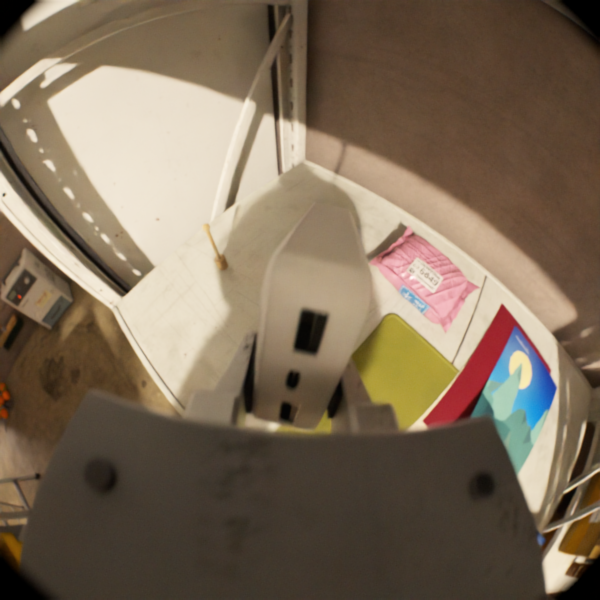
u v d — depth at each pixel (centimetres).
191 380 32.5
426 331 36.0
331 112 43.2
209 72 29.6
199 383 32.4
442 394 30.9
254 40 28.9
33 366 89.3
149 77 22.4
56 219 25.5
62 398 83.7
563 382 28.8
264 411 7.2
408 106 31.5
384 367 33.4
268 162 60.9
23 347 94.3
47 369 90.1
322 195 50.6
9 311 76.3
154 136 31.9
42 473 56.4
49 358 93.6
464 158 31.6
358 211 48.3
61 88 11.7
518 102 16.4
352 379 7.3
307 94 42.6
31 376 85.8
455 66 19.4
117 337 103.0
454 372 32.4
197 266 41.9
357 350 34.6
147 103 26.0
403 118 34.2
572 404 25.8
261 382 6.4
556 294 30.8
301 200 49.7
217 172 50.1
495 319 36.5
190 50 23.1
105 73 15.9
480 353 33.6
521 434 25.7
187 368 33.3
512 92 15.9
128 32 12.6
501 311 37.3
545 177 21.1
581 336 27.9
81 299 113.4
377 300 38.6
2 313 70.6
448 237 46.9
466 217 40.0
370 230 45.8
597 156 9.8
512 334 34.9
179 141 36.9
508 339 34.5
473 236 41.5
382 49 24.5
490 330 35.6
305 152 58.3
